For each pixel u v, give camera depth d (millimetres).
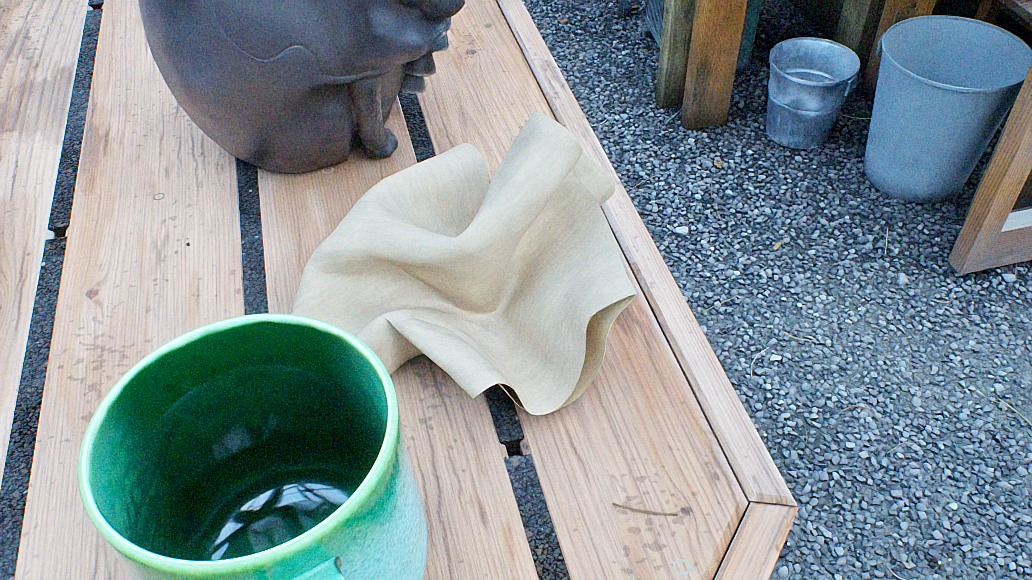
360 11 401
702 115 1846
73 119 520
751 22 1914
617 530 323
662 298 404
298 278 420
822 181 1744
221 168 482
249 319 273
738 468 341
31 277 426
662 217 1675
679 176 1764
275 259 430
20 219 457
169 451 282
